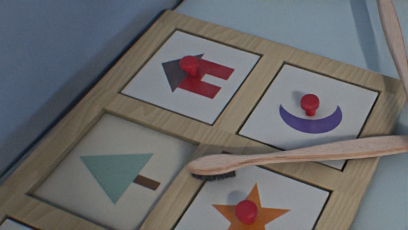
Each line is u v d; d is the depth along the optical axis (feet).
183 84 1.264
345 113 1.217
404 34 1.434
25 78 1.173
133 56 1.314
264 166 1.124
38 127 1.257
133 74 1.281
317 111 1.220
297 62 1.311
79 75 1.318
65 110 1.317
